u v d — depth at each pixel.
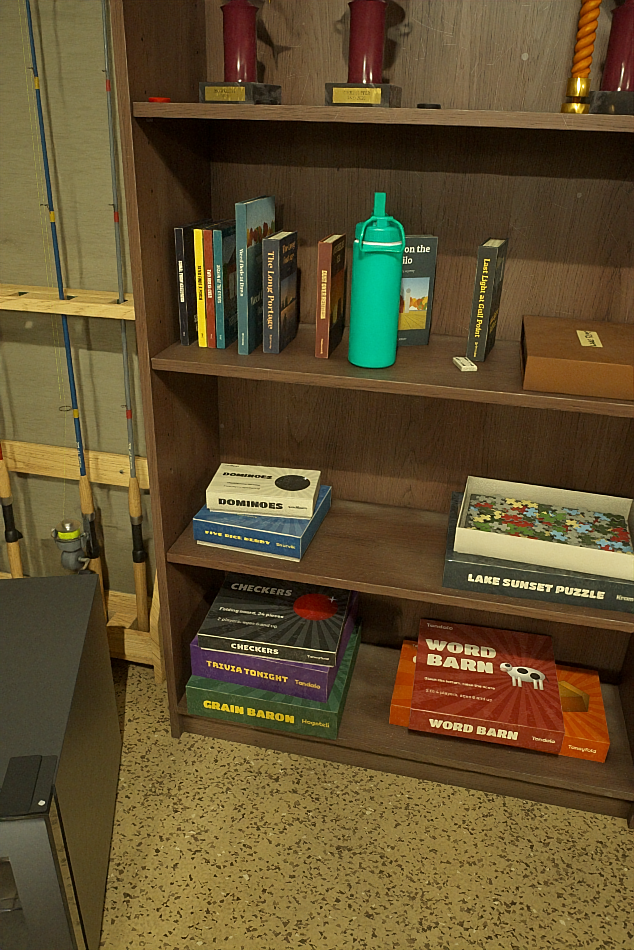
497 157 1.143
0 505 1.732
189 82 1.124
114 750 1.325
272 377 1.082
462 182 1.170
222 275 1.113
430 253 1.150
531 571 1.150
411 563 1.261
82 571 1.437
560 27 1.049
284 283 1.128
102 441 1.586
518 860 1.237
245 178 1.244
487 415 1.328
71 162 1.335
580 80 0.899
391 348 1.087
